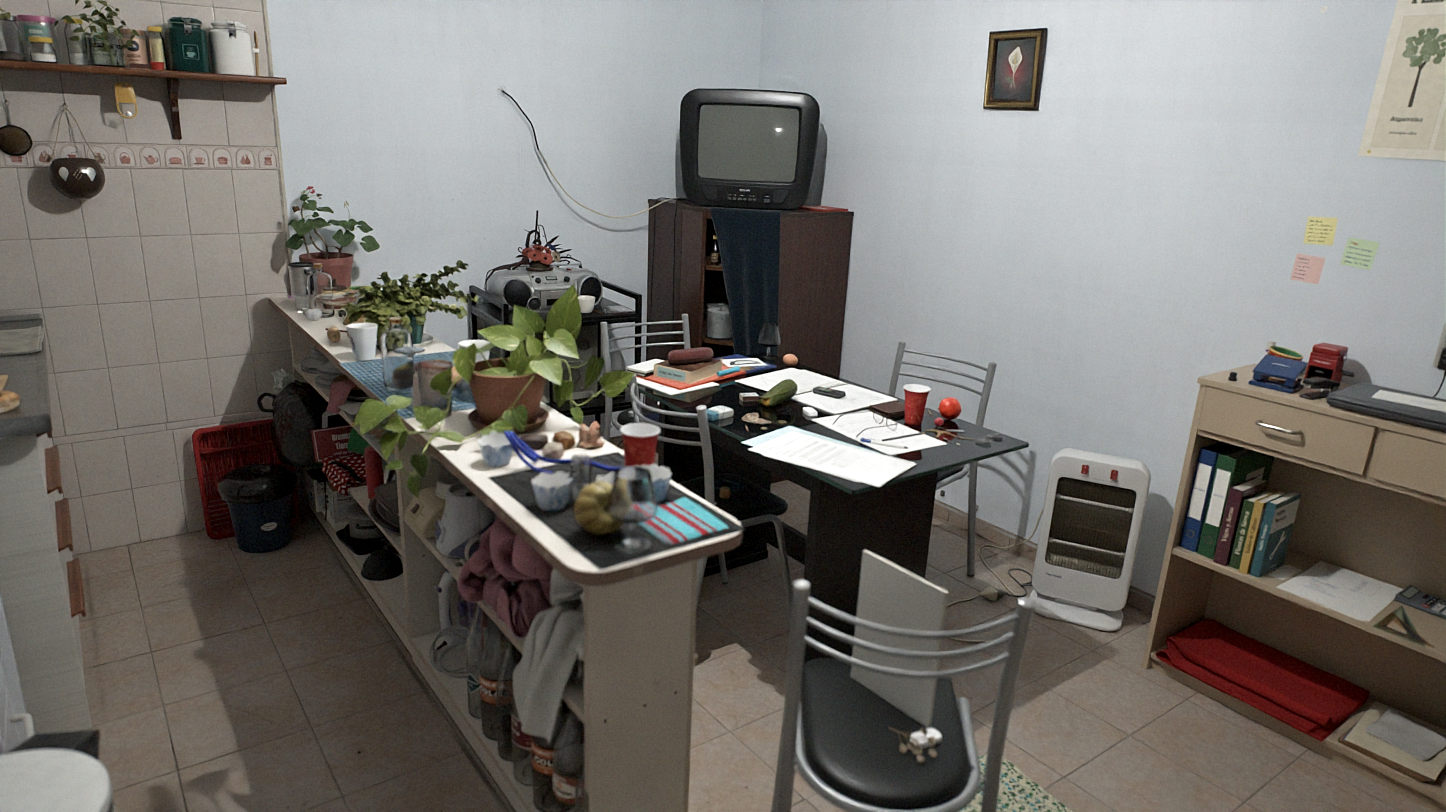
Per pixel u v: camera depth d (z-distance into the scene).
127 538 3.344
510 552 1.952
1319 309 2.607
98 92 2.946
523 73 3.752
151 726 2.382
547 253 3.805
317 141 3.366
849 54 3.941
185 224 3.187
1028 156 3.301
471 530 2.285
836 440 2.534
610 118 4.037
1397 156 2.402
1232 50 2.695
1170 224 2.918
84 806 1.300
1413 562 2.493
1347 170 2.502
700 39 4.197
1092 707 2.636
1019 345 3.449
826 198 4.186
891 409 2.792
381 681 2.612
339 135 3.404
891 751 1.701
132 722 2.394
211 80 3.011
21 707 2.130
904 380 3.955
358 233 3.537
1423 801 2.290
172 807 2.111
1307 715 2.493
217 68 3.016
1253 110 2.672
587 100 3.950
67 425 3.140
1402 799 2.314
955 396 3.737
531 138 3.847
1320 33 2.507
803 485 2.479
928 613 1.726
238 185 3.251
